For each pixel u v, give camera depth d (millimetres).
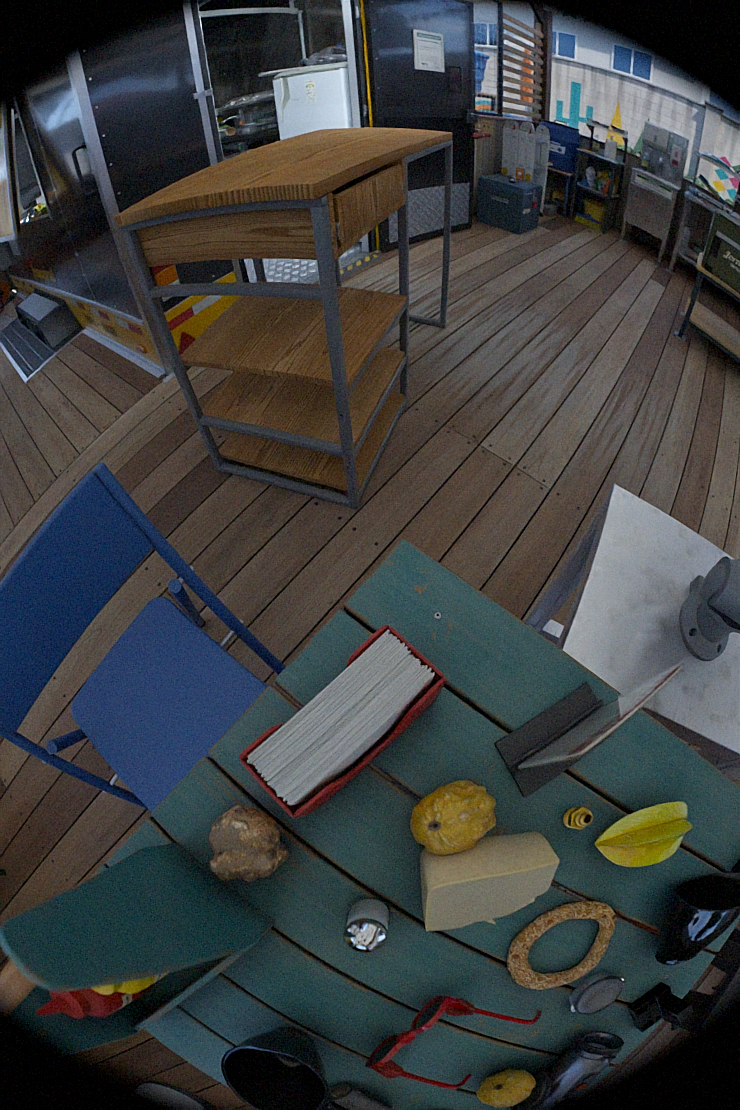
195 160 1061
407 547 487
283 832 360
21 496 1543
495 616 447
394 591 465
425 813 313
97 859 906
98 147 709
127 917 171
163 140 879
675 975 204
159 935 176
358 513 1387
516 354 1732
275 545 1353
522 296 1961
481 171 2298
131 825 978
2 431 1794
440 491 1410
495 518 1358
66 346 2094
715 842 292
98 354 1967
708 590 437
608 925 264
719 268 1304
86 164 779
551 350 1738
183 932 199
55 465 1599
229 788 380
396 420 1509
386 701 316
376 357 1345
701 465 1436
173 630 748
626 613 531
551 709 396
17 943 76
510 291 1987
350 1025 241
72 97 455
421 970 279
